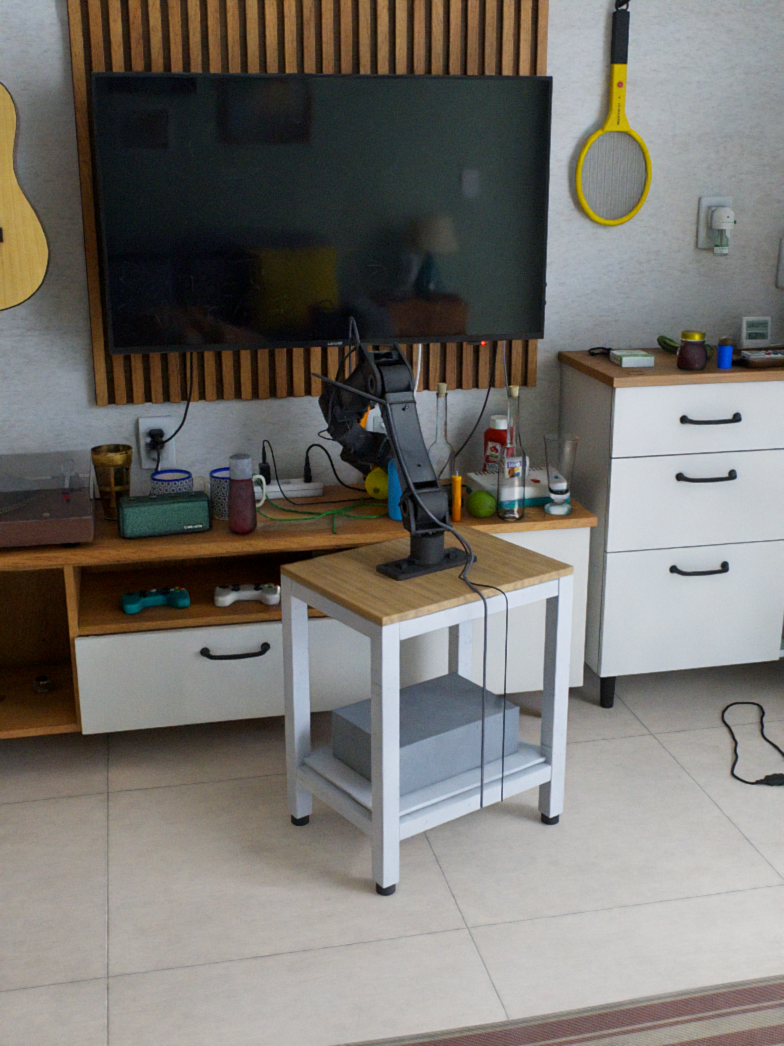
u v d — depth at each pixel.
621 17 2.762
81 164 2.615
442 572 2.289
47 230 2.664
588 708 2.977
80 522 2.482
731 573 2.876
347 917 2.180
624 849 2.387
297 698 2.381
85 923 2.163
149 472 2.865
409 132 2.593
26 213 2.501
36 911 2.197
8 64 2.553
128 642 2.569
